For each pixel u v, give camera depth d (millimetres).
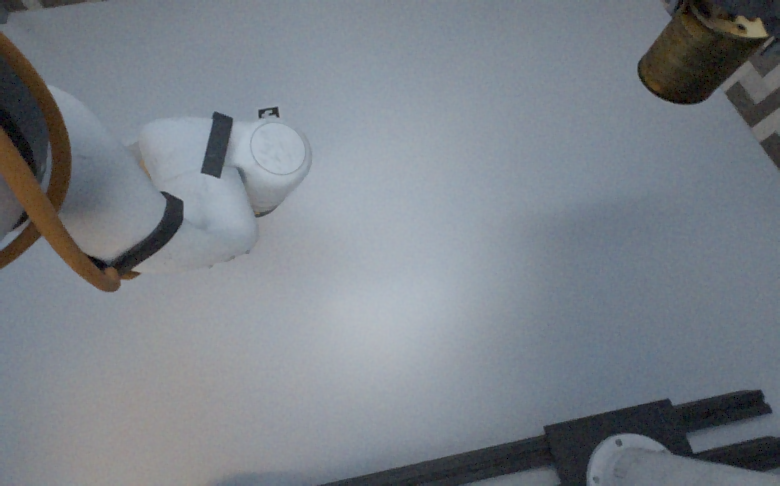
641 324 583
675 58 339
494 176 686
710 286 606
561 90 764
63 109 199
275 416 534
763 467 482
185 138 330
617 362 561
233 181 353
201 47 813
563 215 655
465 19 844
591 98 756
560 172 689
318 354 567
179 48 812
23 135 115
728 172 688
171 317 589
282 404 540
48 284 610
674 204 663
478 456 488
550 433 492
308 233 643
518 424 529
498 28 833
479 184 680
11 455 516
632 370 557
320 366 560
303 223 651
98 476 506
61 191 164
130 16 851
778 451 494
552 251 629
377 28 834
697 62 328
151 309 594
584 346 570
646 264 620
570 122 733
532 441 495
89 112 216
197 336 577
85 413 536
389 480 478
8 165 109
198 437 524
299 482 503
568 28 832
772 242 635
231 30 833
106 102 755
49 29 835
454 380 552
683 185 678
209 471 508
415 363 561
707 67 328
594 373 555
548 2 865
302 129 728
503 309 592
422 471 481
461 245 634
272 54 804
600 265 620
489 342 573
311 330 580
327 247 633
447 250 631
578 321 585
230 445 520
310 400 542
